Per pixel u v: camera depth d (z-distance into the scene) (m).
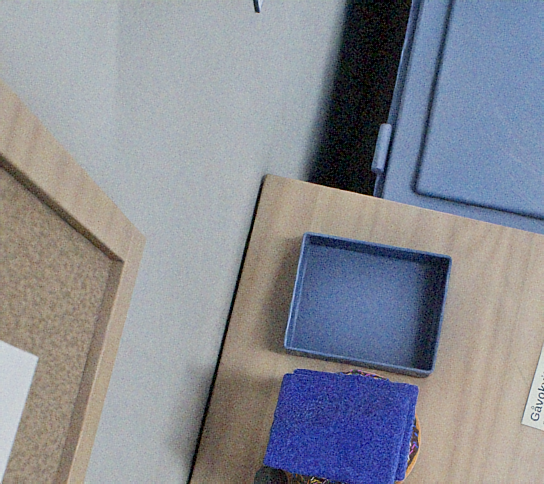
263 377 0.646
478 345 0.648
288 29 0.634
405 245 0.656
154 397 0.474
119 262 0.318
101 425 0.383
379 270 0.650
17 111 0.204
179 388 0.537
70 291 0.280
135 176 0.350
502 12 0.805
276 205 0.660
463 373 0.646
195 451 0.652
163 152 0.382
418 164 0.802
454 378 0.646
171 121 0.384
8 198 0.220
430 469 0.639
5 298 0.232
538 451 0.640
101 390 0.325
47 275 0.258
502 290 0.653
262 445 0.641
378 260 0.651
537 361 0.647
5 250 0.225
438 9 0.818
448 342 0.649
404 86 0.814
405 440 0.460
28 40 0.230
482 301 0.652
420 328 0.646
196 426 0.631
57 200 0.241
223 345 0.669
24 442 0.270
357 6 1.121
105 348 0.318
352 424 0.458
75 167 0.248
